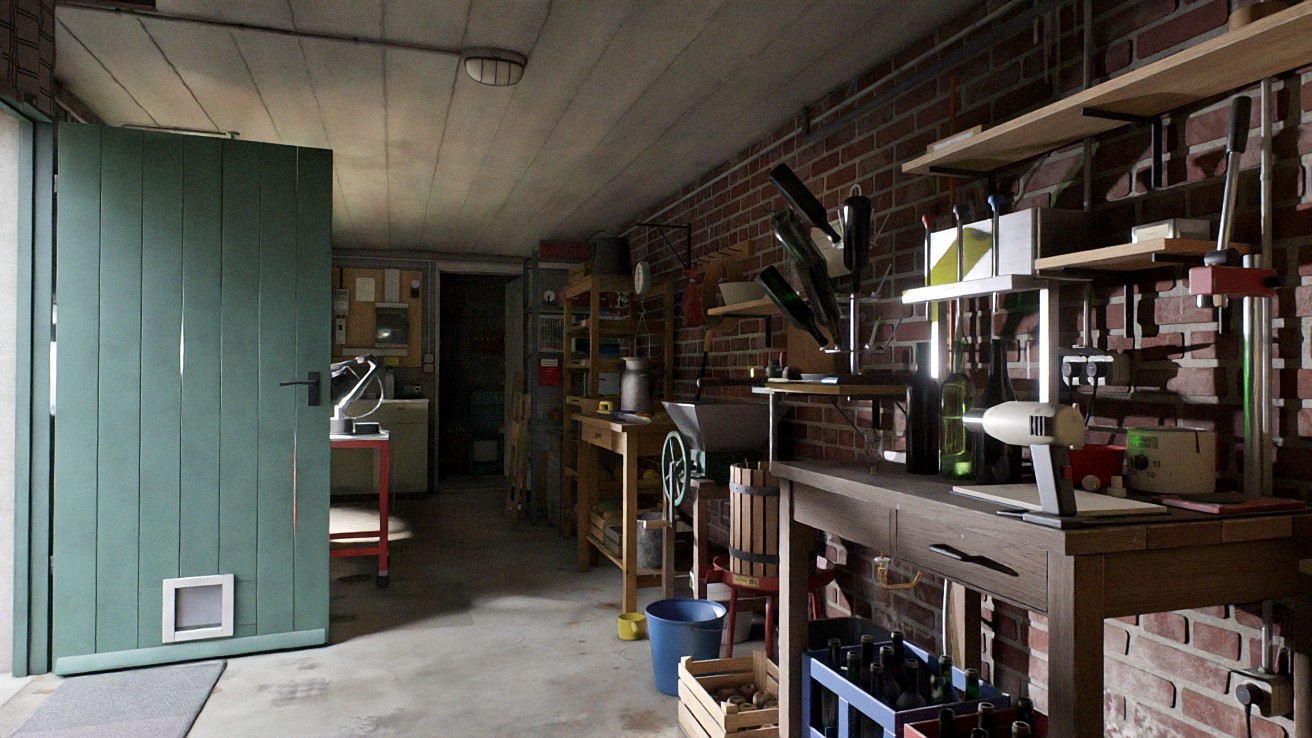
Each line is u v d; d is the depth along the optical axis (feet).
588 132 11.902
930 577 8.215
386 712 8.546
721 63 9.231
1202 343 5.474
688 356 14.989
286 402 10.440
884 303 9.018
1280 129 5.004
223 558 10.148
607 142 12.428
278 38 8.557
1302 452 4.864
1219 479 5.350
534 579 14.042
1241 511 4.399
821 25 8.179
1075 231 6.071
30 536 9.532
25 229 9.499
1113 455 5.333
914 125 8.539
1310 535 4.400
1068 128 5.995
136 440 9.791
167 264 9.929
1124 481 5.731
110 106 10.844
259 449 10.314
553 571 14.610
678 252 15.597
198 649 9.987
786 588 6.772
